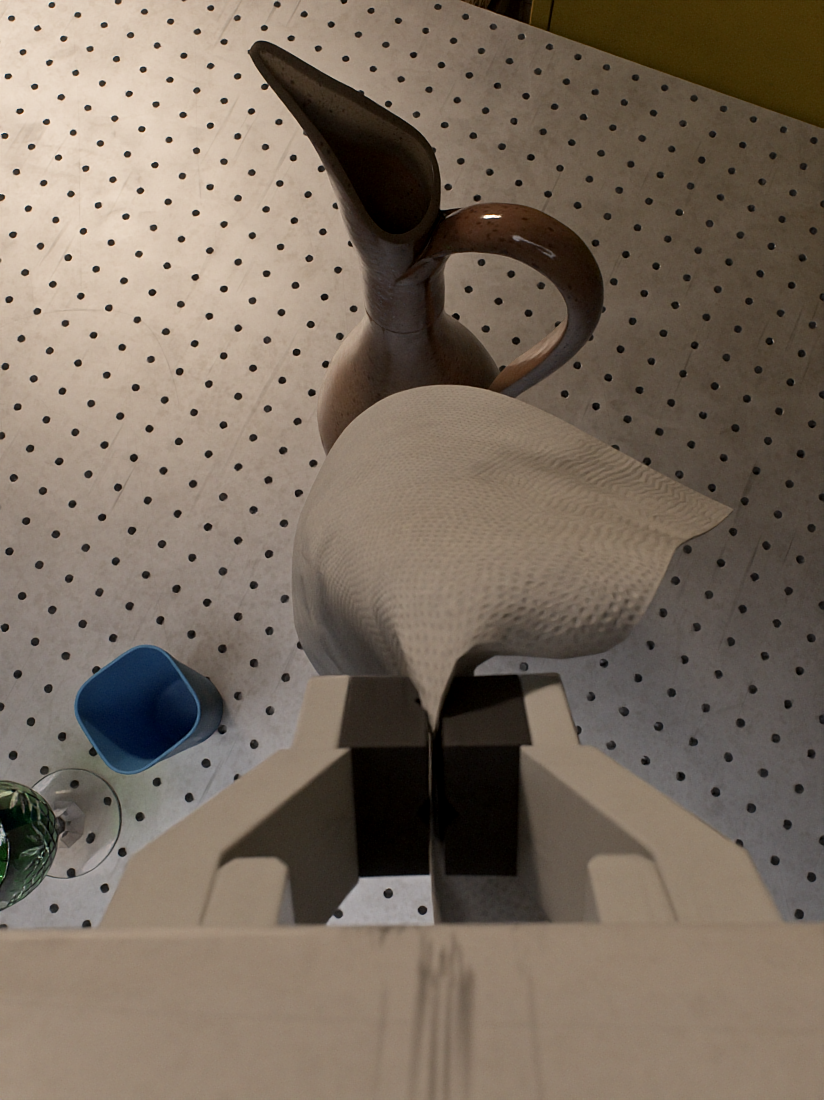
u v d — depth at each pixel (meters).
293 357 0.618
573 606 0.096
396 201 0.340
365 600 0.121
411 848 0.090
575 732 0.086
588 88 0.658
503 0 1.125
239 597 0.582
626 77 0.659
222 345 0.621
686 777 0.550
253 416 0.609
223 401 0.612
